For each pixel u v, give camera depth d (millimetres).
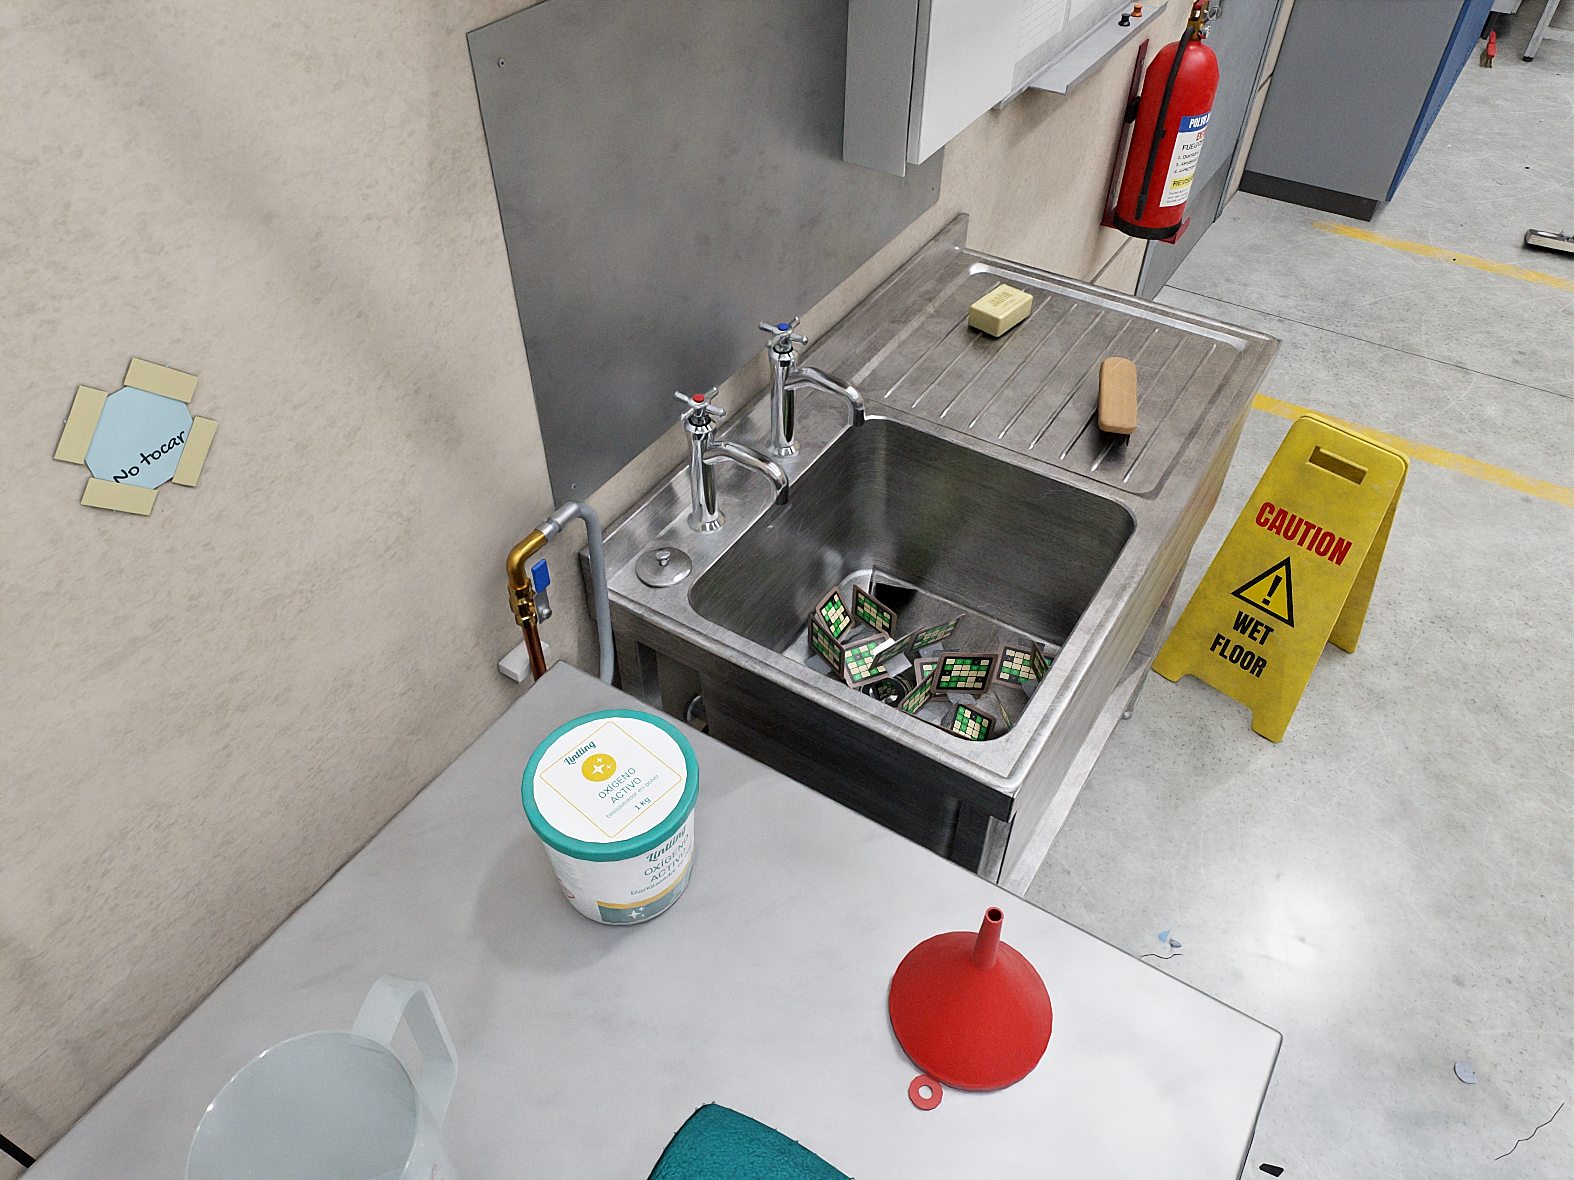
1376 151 3756
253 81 733
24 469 702
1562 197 4041
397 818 945
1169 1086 789
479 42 876
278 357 830
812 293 1519
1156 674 2415
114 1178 745
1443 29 3458
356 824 1119
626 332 1188
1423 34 3493
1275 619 2200
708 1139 702
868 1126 769
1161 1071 797
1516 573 2643
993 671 1539
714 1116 725
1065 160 2241
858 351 1677
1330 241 3803
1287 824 2145
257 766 972
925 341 1709
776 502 1290
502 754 993
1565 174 4176
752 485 1452
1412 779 2221
